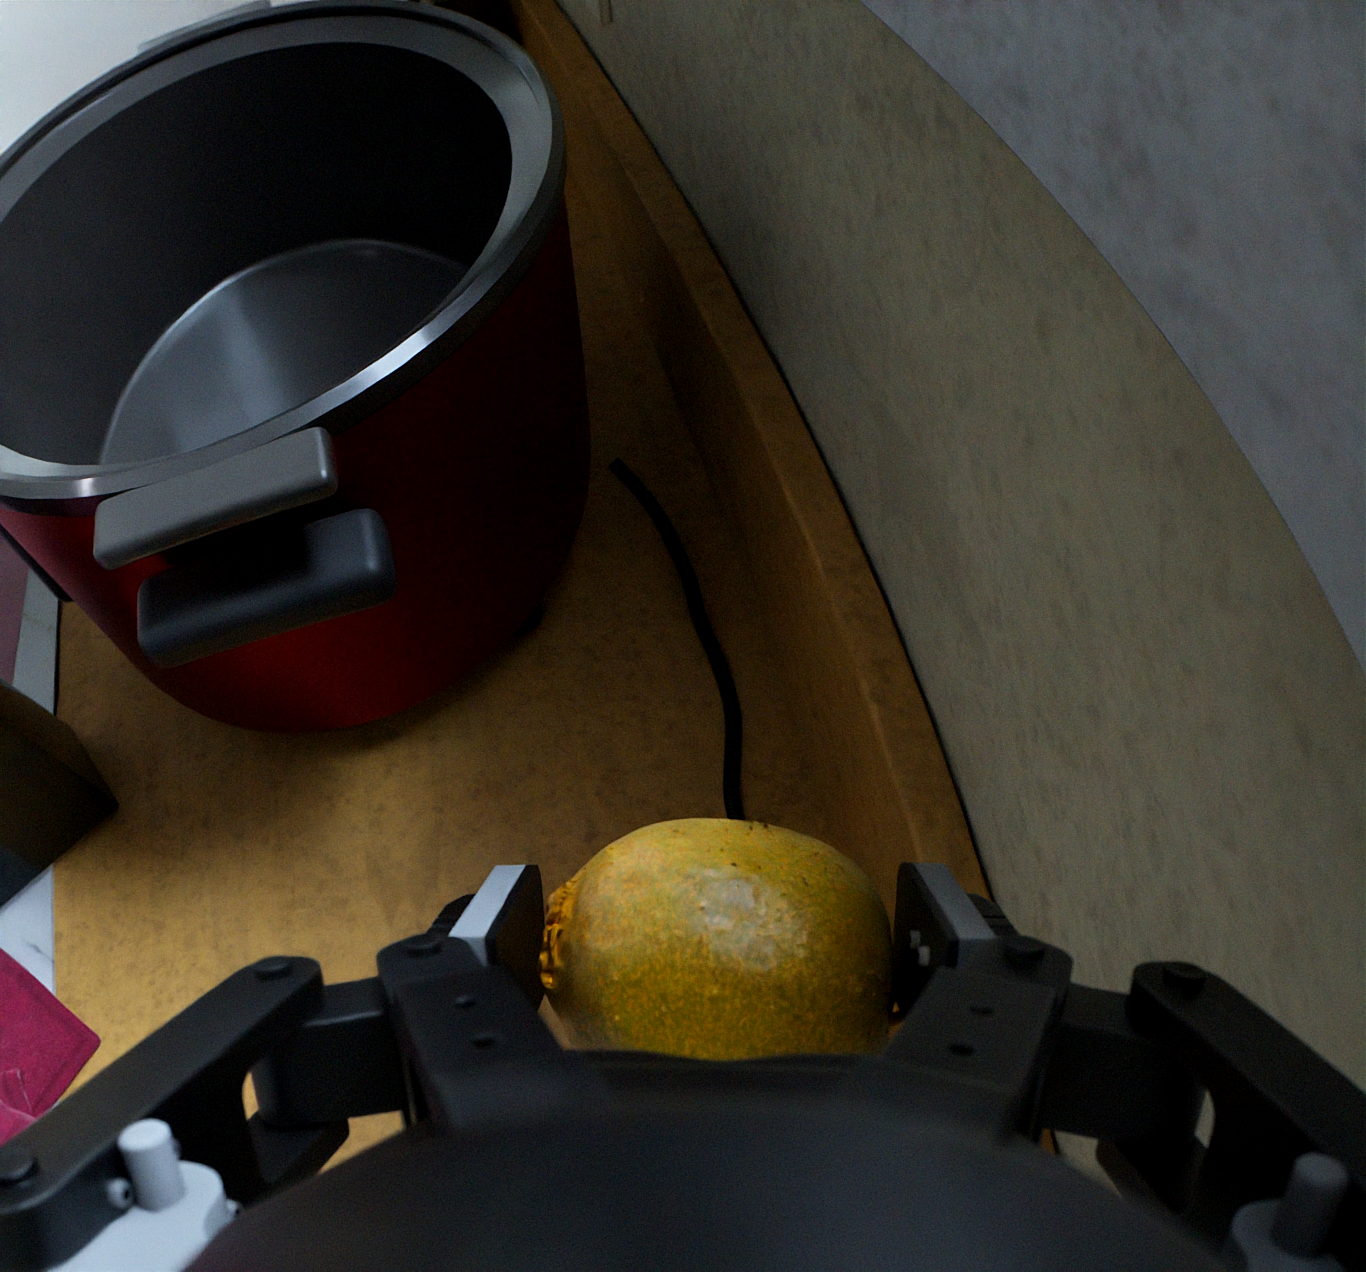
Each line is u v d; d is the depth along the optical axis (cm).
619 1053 9.9
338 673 34.5
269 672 34.2
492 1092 7.5
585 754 38.2
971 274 15.5
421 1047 8.9
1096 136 8.5
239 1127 11.2
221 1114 10.8
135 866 42.4
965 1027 8.0
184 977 40.7
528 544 33.7
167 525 23.2
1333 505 7.7
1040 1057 8.2
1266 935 13.2
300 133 34.7
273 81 32.0
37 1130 9.6
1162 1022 9.0
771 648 36.8
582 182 43.0
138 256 38.3
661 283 35.0
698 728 37.3
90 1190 9.0
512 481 30.2
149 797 42.9
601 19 30.7
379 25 28.3
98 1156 9.1
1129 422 12.7
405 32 27.9
